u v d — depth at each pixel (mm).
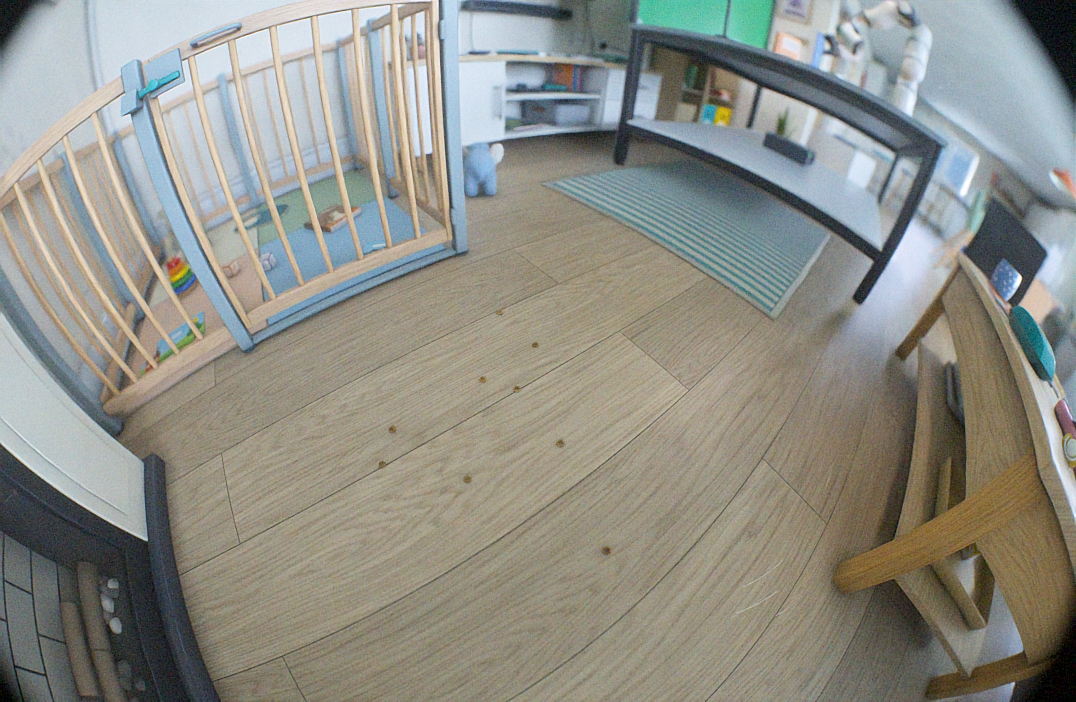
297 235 968
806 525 434
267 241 958
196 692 183
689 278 866
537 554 432
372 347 666
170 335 658
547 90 1430
